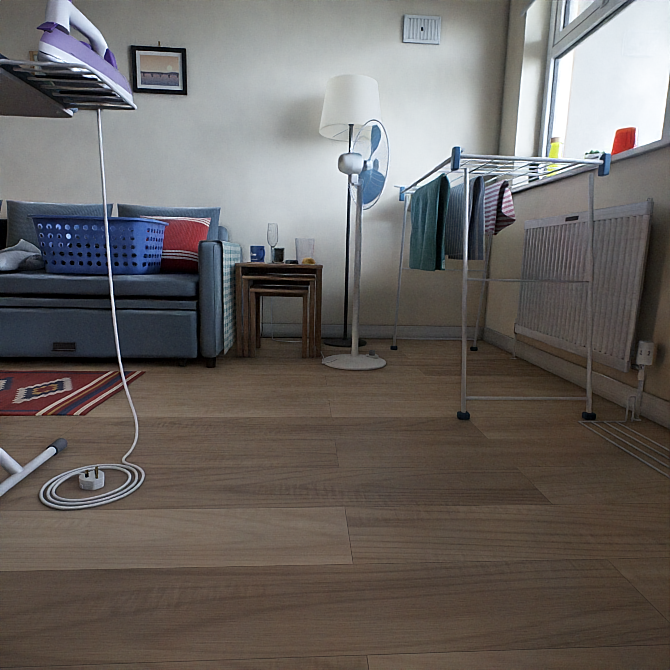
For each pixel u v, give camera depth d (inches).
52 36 33.35
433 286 123.48
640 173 67.75
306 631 26.68
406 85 114.62
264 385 76.76
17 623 26.70
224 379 79.78
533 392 76.82
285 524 37.24
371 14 111.41
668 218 62.36
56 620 26.99
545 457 51.34
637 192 68.31
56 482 42.62
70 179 113.05
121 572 31.17
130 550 33.49
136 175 113.91
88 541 34.40
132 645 25.42
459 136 117.50
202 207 109.15
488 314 123.63
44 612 27.56
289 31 110.83
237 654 25.02
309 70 112.56
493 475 46.70
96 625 26.71
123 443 52.11
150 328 84.17
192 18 108.97
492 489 43.83
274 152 115.16
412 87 114.79
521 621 27.84
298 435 55.77
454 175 119.03
